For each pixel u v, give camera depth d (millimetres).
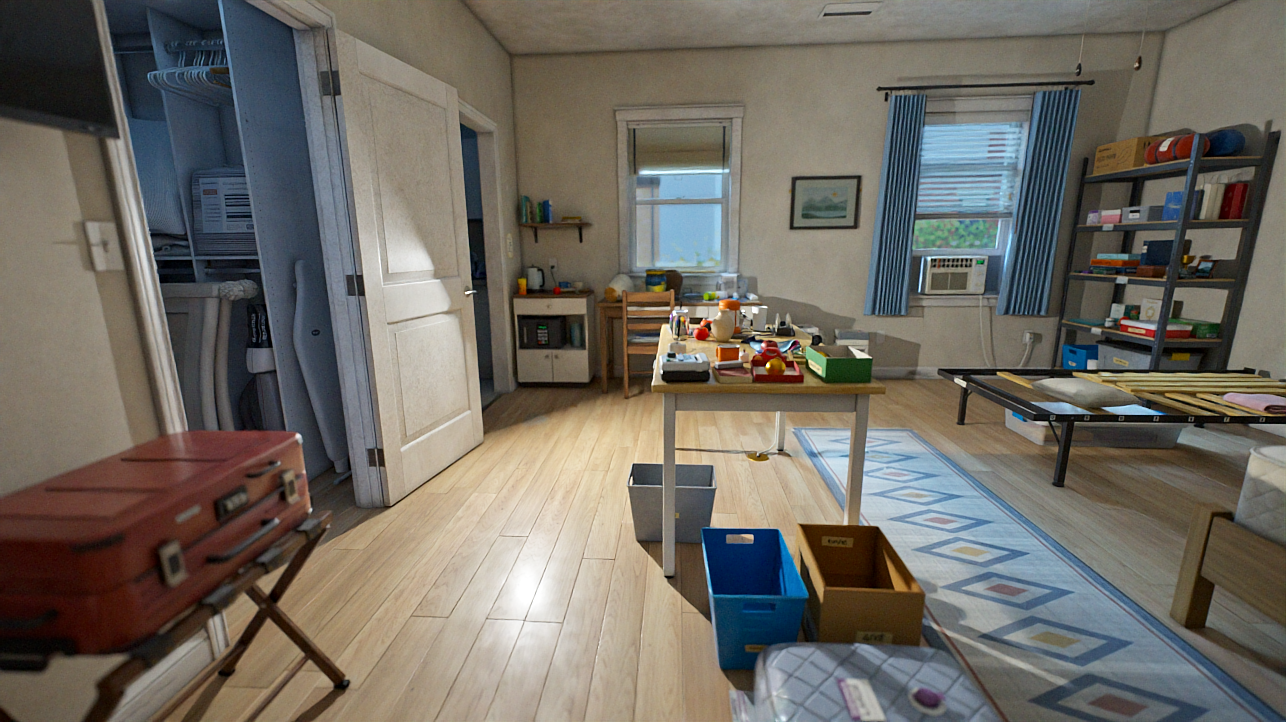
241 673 1567
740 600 1478
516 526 2373
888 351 4831
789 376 1789
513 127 4623
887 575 1687
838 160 4520
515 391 4591
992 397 2972
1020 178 4359
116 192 1329
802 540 1723
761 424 3682
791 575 1626
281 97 2642
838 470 2910
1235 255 3636
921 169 4547
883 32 4121
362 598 1897
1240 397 2785
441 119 2829
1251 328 3533
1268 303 3432
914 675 1263
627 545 2213
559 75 4527
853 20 3893
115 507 977
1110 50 4215
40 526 918
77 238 1256
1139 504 2509
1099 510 2457
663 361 1815
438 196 2829
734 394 1829
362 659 1615
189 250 2723
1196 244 3908
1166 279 3617
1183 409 2752
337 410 2816
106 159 1313
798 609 1481
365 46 2279
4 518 947
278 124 2623
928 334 4775
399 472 2602
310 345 2690
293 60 2724
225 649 1662
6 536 887
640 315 4143
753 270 4760
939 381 4765
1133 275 4066
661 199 4766
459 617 1794
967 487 2691
